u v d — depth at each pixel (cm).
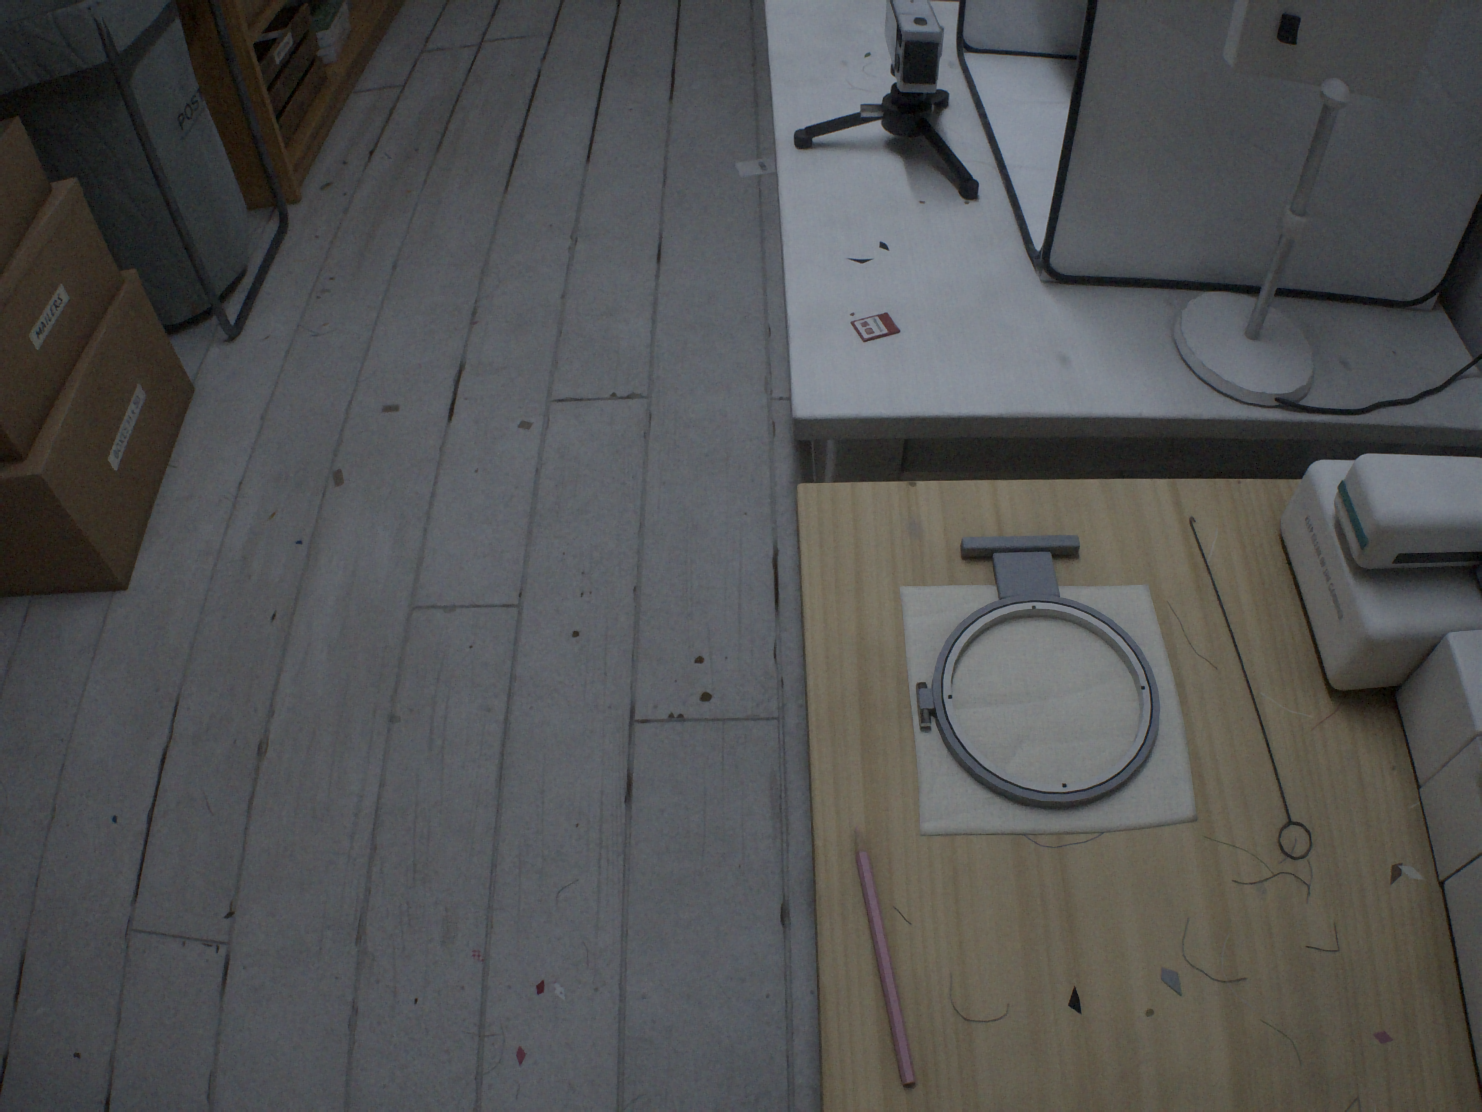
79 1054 114.6
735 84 241.2
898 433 77.5
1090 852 56.7
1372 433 76.3
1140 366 78.5
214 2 166.4
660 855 133.4
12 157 124.5
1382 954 51.2
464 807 137.7
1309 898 53.8
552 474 170.4
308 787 139.4
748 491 167.2
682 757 141.4
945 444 85.7
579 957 125.7
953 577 67.7
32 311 132.9
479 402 180.5
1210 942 53.0
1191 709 61.5
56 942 124.0
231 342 194.1
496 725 144.7
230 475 173.4
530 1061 117.9
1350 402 76.4
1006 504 71.0
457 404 180.5
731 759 141.0
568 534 163.3
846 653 64.7
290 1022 119.9
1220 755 59.6
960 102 101.6
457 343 189.6
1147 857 56.2
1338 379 77.9
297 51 220.7
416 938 127.1
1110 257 82.0
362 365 188.0
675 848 134.0
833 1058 50.8
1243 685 62.3
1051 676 63.2
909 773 60.0
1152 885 55.2
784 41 110.0
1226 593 66.3
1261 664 63.1
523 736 143.7
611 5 272.4
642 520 165.0
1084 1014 51.3
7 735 143.7
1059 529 69.7
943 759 60.3
